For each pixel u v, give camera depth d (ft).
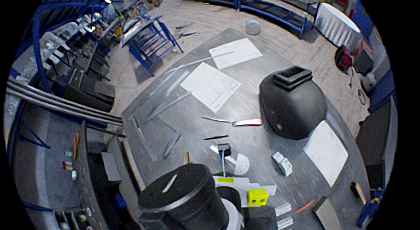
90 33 10.873
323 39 4.184
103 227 1.850
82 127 3.660
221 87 1.967
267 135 1.516
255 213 1.213
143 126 2.241
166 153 1.859
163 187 0.243
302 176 1.155
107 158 4.638
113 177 4.209
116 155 5.177
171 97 2.233
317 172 1.070
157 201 0.184
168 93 2.283
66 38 4.070
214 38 2.448
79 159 3.142
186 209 0.165
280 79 1.006
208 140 1.762
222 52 2.218
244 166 1.485
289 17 4.854
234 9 7.576
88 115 4.161
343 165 0.860
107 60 12.851
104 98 7.119
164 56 7.618
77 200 2.470
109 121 5.316
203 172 0.246
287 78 0.928
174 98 2.201
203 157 1.704
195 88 2.121
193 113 1.978
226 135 1.673
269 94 1.222
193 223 0.170
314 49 4.322
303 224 0.847
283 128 1.107
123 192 4.384
